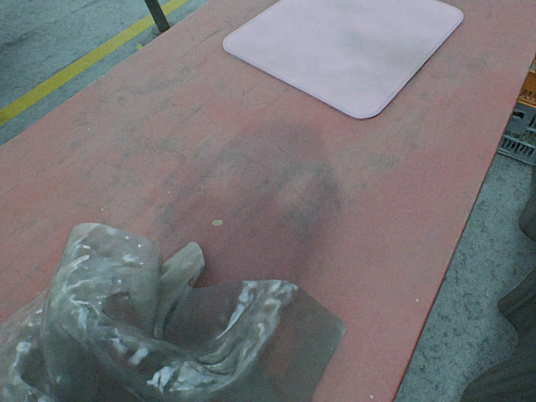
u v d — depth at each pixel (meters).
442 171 0.367
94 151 0.363
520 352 0.757
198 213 0.330
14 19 1.643
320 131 0.390
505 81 0.447
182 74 0.431
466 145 0.387
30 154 0.358
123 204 0.332
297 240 0.319
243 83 0.426
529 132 1.199
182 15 1.711
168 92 0.413
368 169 0.365
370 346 0.274
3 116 1.325
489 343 0.961
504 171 1.279
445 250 0.319
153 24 1.664
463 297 1.026
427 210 0.341
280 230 0.324
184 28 0.480
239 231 0.322
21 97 1.380
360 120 0.401
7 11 1.673
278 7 0.509
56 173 0.347
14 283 0.289
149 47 0.455
